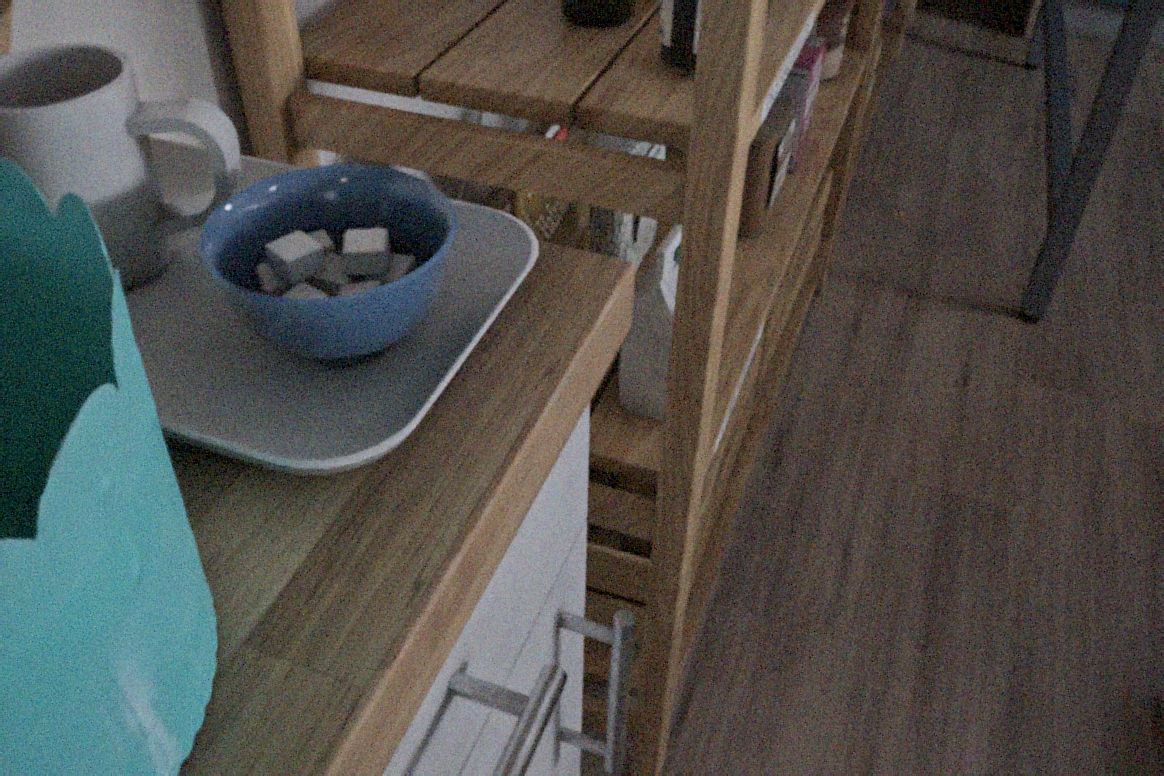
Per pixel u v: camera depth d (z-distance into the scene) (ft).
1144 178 7.693
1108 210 7.319
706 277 2.311
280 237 1.321
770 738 4.125
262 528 1.094
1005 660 4.418
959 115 8.427
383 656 0.976
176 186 1.591
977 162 7.818
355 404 1.222
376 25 2.649
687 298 2.368
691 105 2.319
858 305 6.377
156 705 0.804
